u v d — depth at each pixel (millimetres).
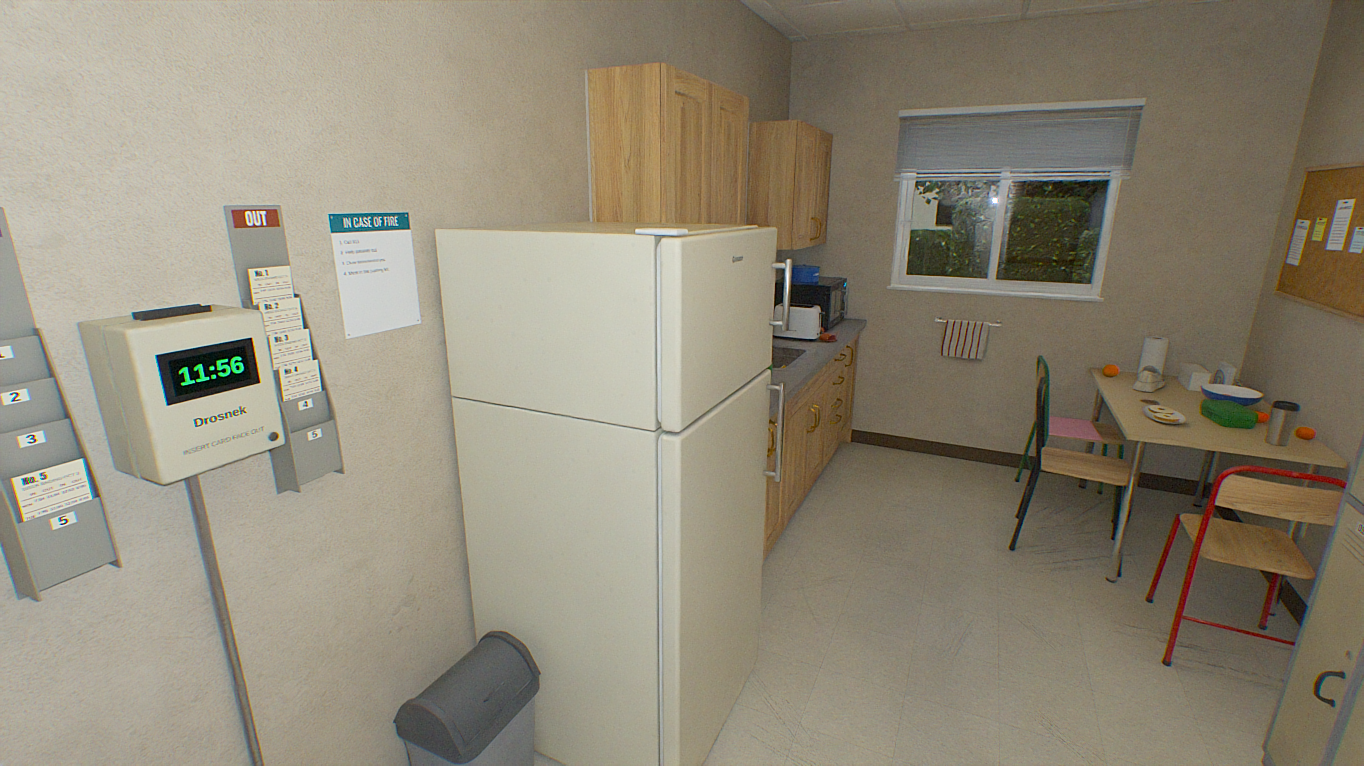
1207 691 2267
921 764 1972
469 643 1983
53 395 977
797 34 3915
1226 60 3255
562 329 1523
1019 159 3719
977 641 2528
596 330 1482
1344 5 2918
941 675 2345
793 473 3130
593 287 1456
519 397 1636
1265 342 3287
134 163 1063
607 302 1449
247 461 1295
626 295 1423
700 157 2365
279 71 1257
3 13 901
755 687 2285
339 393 1467
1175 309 3608
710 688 1889
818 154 3874
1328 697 1672
